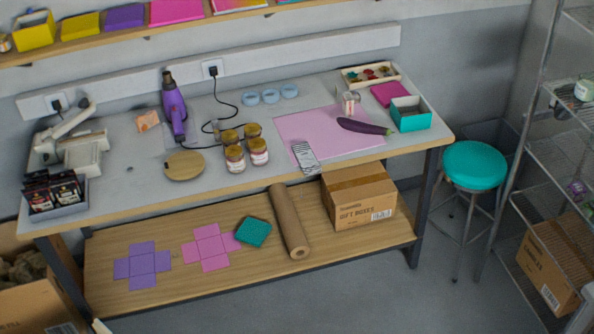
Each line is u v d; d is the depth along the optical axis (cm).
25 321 205.1
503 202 207.4
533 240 202.9
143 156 186.8
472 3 223.7
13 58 155.8
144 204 168.6
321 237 237.6
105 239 239.2
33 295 197.1
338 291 246.6
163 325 234.1
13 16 167.4
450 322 231.2
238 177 177.0
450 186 297.0
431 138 189.6
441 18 224.5
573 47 211.3
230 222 245.8
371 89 210.7
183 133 190.5
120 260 229.4
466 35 234.9
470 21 230.1
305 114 202.4
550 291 197.6
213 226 243.9
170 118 198.2
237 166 175.5
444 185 297.7
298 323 234.1
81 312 202.5
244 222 242.2
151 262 228.5
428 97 253.9
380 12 213.8
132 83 195.4
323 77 221.9
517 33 242.9
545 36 228.6
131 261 229.0
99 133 186.4
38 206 161.6
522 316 230.9
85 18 168.7
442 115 265.1
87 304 204.2
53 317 209.9
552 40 155.3
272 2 175.0
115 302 212.7
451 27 229.4
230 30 199.4
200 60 198.2
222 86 215.3
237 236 235.9
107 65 192.6
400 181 288.4
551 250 195.4
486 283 246.1
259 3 172.6
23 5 166.2
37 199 160.1
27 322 206.0
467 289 244.2
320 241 235.9
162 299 214.0
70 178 160.3
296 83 219.0
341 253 230.4
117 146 191.6
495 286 244.5
